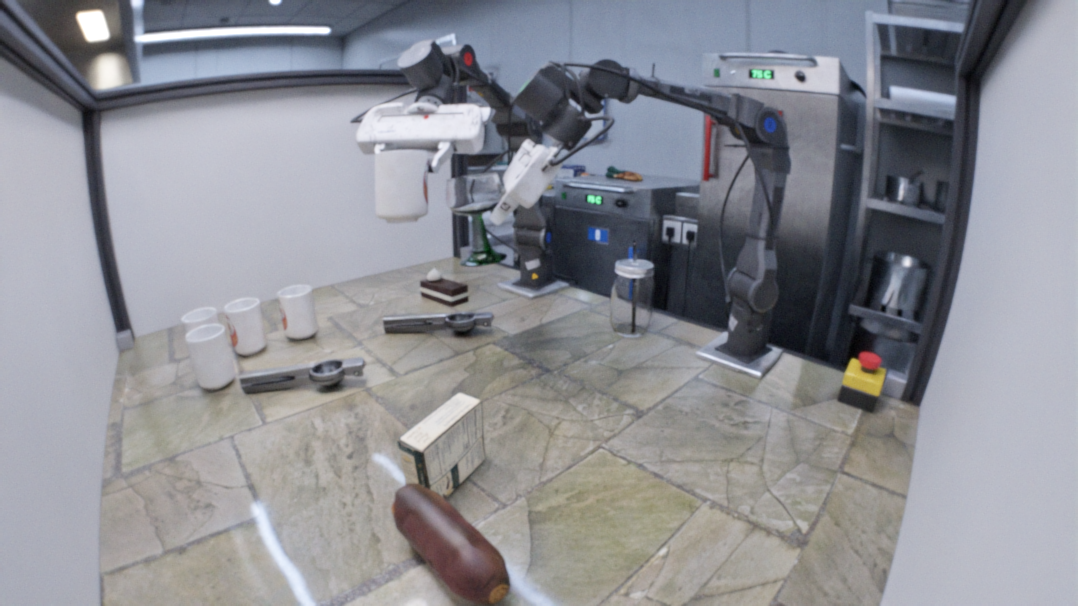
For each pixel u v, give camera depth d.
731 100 0.624
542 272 1.150
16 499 0.179
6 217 0.255
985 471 0.188
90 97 0.535
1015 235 0.238
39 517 0.204
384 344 0.853
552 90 0.572
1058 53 0.137
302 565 0.361
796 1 1.736
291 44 4.420
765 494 0.468
